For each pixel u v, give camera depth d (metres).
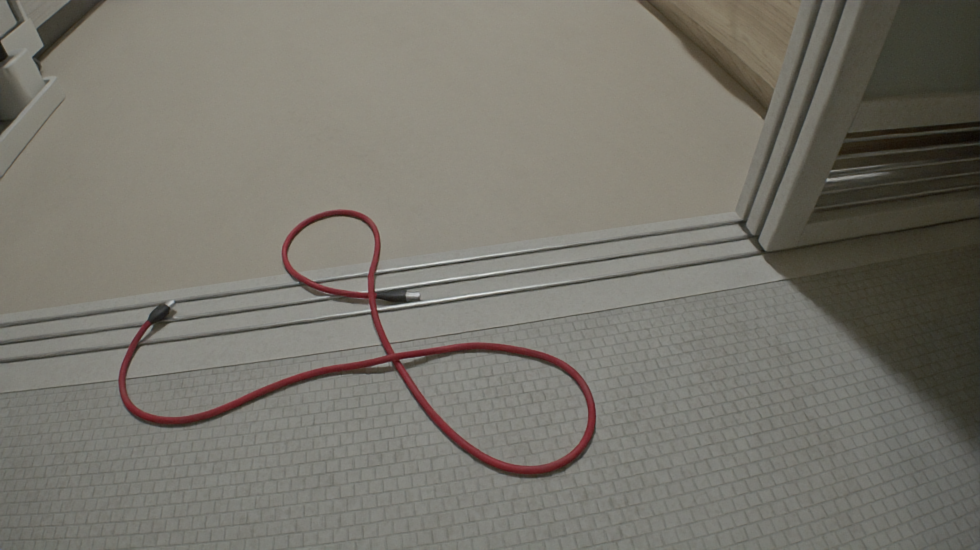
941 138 0.768
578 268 0.603
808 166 0.515
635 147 0.774
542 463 0.444
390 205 0.693
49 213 0.709
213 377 0.510
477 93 0.901
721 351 0.518
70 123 0.903
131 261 0.631
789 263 0.599
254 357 0.525
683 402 0.480
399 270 0.605
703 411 0.473
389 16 1.180
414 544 0.398
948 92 0.489
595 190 0.704
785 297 0.565
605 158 0.756
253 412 0.482
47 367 0.515
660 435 0.458
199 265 0.623
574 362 0.515
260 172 0.757
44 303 0.583
